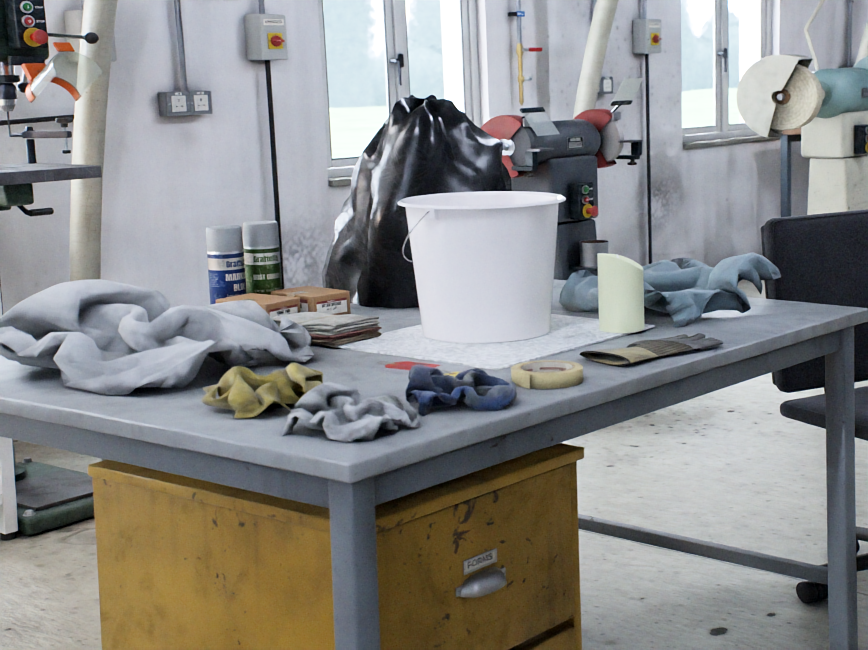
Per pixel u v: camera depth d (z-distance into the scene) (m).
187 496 2.097
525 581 2.176
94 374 2.227
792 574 2.915
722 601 3.190
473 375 2.103
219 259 2.798
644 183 7.293
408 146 2.859
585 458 4.322
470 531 2.074
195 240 5.245
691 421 4.730
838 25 8.635
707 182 7.722
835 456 2.810
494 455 2.032
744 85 5.996
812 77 5.854
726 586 3.277
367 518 1.844
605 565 3.421
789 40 8.233
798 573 2.906
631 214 7.230
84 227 4.668
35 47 3.738
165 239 5.149
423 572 2.007
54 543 3.702
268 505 1.997
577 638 2.290
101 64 4.529
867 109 6.318
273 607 2.023
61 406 2.134
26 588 3.396
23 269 4.753
